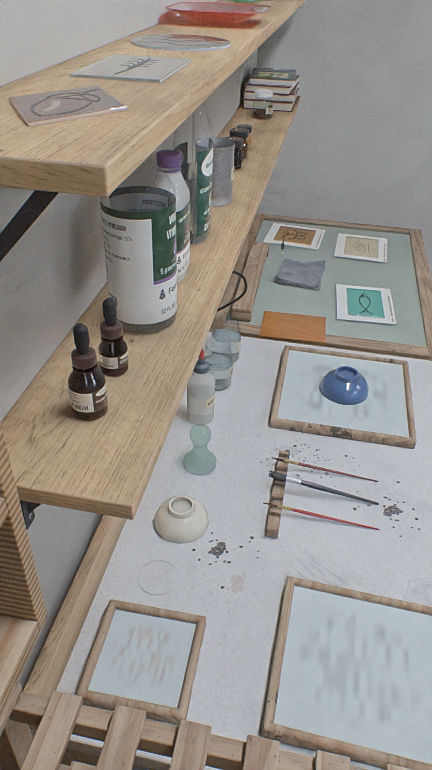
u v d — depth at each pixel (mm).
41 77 575
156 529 1045
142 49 733
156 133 453
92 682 816
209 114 1431
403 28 1928
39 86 541
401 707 800
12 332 628
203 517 1042
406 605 916
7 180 379
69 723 599
